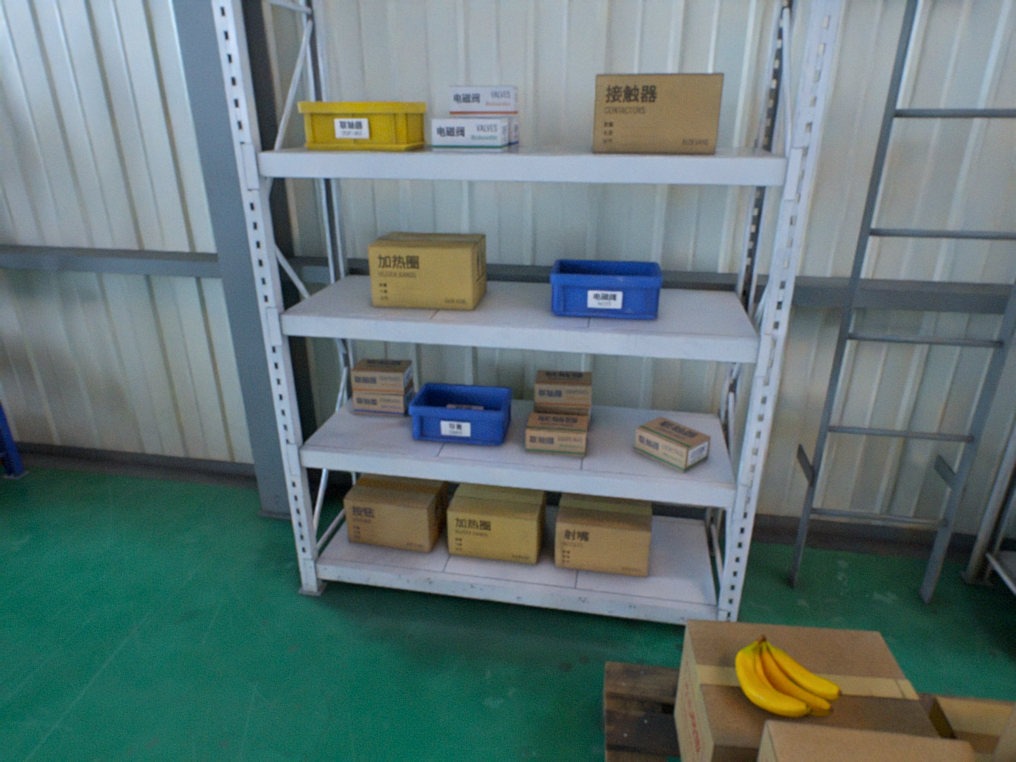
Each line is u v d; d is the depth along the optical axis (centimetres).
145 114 239.0
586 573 212.1
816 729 101.4
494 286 212.1
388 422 217.3
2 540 248.6
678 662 193.5
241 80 160.0
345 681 187.2
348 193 235.5
